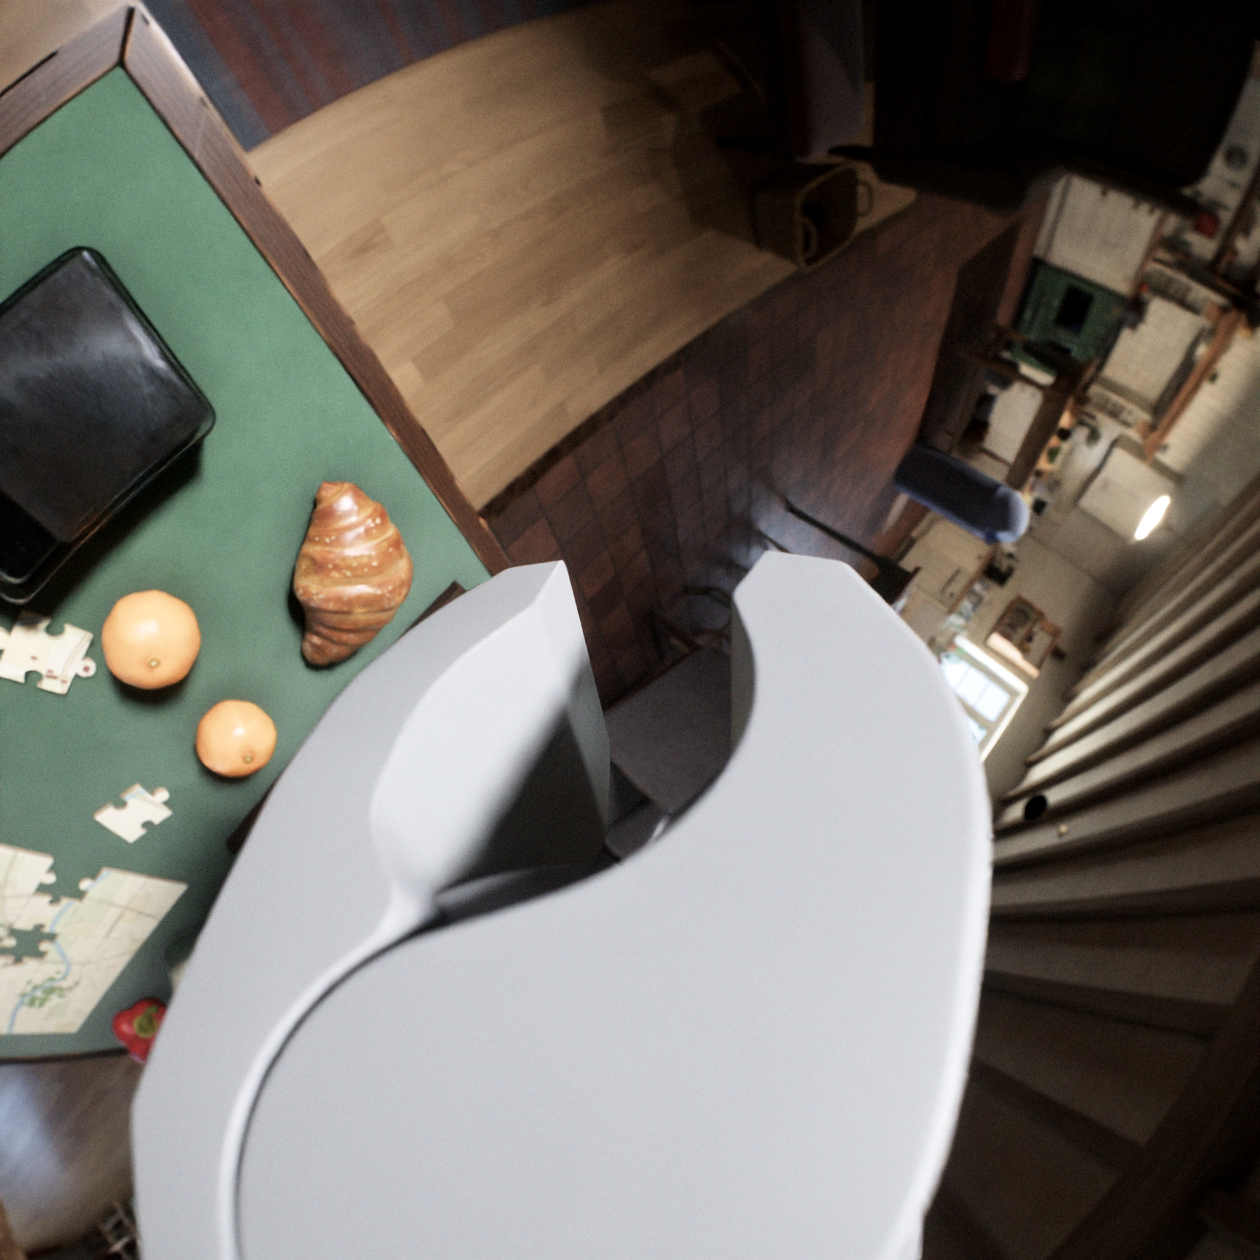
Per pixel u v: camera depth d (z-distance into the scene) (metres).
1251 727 1.352
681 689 1.925
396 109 0.493
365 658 0.420
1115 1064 1.155
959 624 5.023
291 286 0.199
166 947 0.439
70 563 0.210
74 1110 1.466
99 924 0.359
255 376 0.222
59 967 0.344
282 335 0.216
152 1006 0.428
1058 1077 1.375
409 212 0.645
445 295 0.804
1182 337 2.166
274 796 0.056
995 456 3.390
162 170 0.121
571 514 1.483
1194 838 1.478
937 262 1.759
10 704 0.221
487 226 0.742
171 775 0.345
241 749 0.326
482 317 0.885
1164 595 3.069
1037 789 3.788
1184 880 1.402
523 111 0.592
